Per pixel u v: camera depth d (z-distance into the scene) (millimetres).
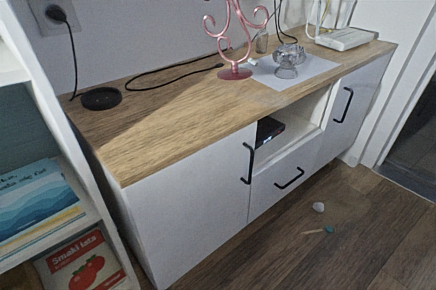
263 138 872
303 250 1034
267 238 1073
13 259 540
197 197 654
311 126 982
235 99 697
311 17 1244
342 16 1141
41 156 751
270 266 985
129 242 822
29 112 680
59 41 654
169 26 813
